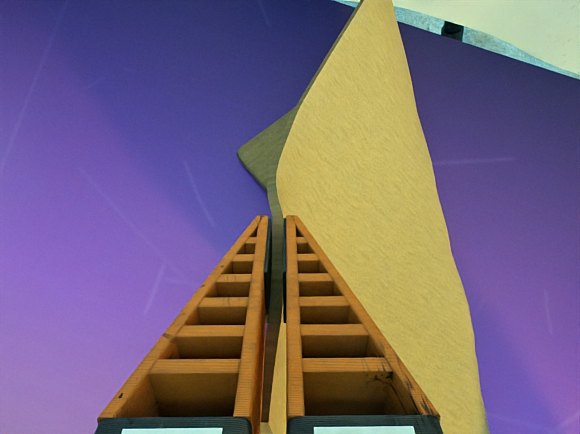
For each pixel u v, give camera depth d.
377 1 0.220
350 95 0.207
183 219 0.283
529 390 0.263
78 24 0.319
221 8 0.327
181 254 0.277
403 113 0.234
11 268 0.271
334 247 0.198
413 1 0.323
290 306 0.101
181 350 0.094
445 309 0.229
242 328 0.094
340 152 0.203
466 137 0.306
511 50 1.260
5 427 0.248
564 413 0.260
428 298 0.225
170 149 0.296
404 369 0.083
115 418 0.073
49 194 0.284
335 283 0.110
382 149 0.220
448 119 0.309
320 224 0.193
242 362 0.085
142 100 0.304
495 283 0.279
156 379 0.084
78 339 0.262
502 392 0.262
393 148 0.225
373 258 0.211
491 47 1.260
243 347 0.088
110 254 0.276
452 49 0.324
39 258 0.273
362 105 0.212
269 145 0.287
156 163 0.293
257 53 0.317
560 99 0.316
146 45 0.316
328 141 0.198
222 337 0.092
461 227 0.288
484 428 0.232
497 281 0.280
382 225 0.216
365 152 0.213
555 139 0.307
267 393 0.116
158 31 0.319
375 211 0.215
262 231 0.136
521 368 0.266
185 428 0.071
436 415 0.074
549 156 0.304
